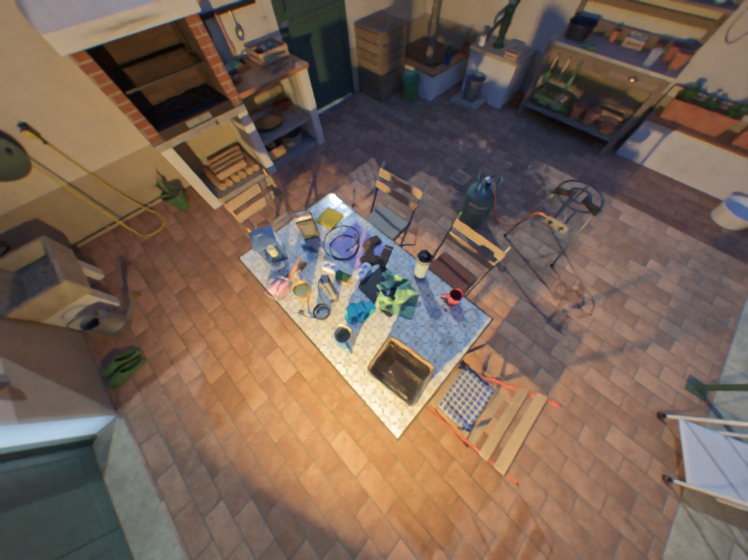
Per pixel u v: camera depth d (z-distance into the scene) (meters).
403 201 1.854
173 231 2.624
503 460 1.046
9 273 1.939
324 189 2.872
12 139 1.824
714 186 2.668
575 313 2.141
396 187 2.869
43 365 1.680
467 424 1.378
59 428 1.542
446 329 1.357
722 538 1.486
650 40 2.499
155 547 1.504
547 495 1.592
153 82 1.847
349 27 3.121
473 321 1.375
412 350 1.204
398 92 3.792
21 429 1.369
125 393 1.907
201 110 2.209
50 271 2.023
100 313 1.976
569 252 2.427
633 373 1.914
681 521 1.523
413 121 3.446
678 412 1.790
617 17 2.583
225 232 2.607
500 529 1.520
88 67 1.564
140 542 1.515
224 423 1.804
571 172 2.935
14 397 1.420
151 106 2.208
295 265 1.503
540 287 2.260
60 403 1.589
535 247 2.459
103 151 2.240
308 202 2.784
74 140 2.077
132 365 1.970
